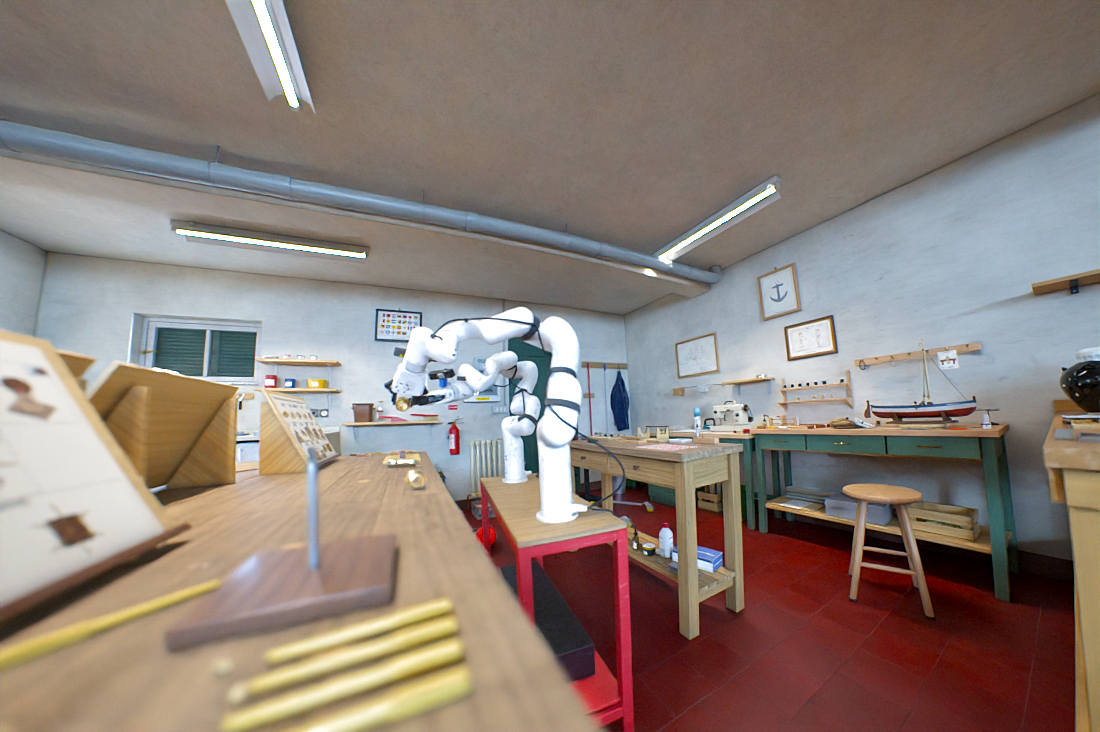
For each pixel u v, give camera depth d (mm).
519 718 162
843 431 1817
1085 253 1274
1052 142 1340
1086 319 1276
